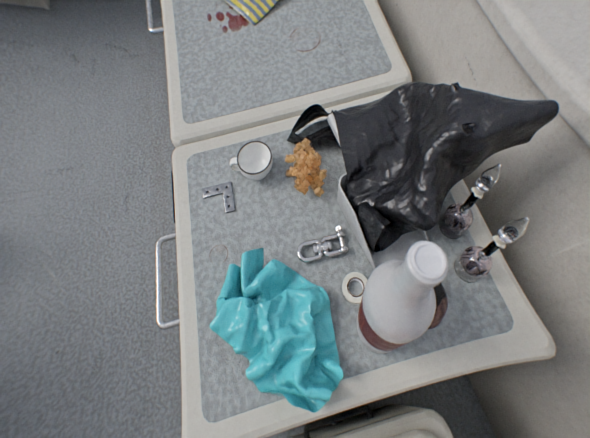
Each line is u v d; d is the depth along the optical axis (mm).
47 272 1271
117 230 1328
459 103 483
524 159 627
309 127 701
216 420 484
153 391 1077
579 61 511
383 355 506
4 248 1323
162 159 1463
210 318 544
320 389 452
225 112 731
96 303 1209
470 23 700
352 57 779
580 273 583
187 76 784
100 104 1617
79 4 1909
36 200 1405
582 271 579
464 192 615
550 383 721
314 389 452
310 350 474
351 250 579
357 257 573
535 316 523
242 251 590
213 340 530
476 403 1015
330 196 627
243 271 526
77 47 1779
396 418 654
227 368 511
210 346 526
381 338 392
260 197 635
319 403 468
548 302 656
